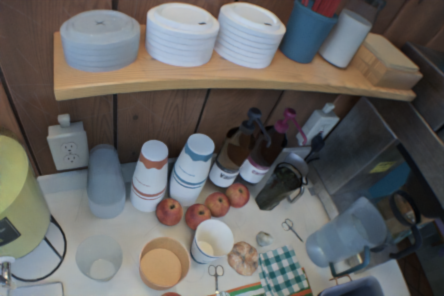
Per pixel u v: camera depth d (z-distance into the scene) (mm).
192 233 689
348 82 336
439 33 370
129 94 496
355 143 572
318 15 268
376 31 382
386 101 453
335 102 583
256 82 315
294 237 693
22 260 642
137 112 544
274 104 573
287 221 715
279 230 701
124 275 636
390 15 345
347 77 343
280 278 634
